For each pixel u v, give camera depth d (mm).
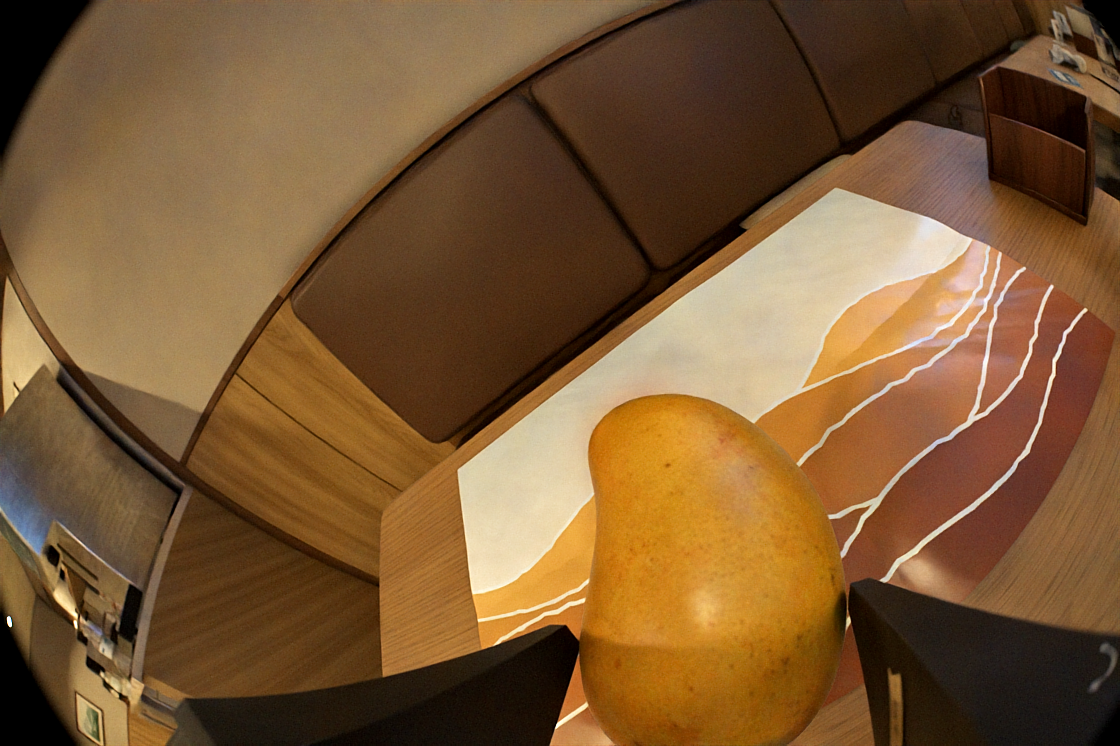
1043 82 72
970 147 196
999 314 131
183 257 530
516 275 684
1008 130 121
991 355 126
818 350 194
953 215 181
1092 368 77
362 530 1118
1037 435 93
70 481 353
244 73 393
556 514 227
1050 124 93
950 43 539
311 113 510
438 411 777
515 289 696
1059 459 79
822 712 94
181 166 428
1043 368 101
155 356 593
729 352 231
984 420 116
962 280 155
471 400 784
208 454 786
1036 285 118
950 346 145
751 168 680
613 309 775
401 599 252
